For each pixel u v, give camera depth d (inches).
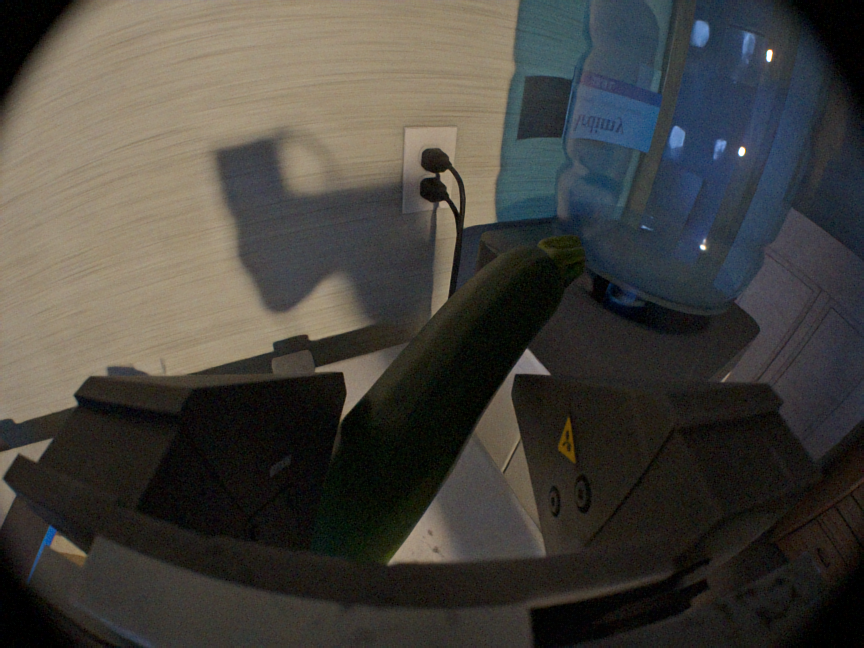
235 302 16.61
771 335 38.40
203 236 13.72
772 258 35.95
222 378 2.46
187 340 16.47
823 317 29.78
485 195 19.21
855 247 27.04
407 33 11.75
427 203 17.80
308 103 12.26
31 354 11.31
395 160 15.70
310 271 17.60
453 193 18.28
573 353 13.27
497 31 12.92
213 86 9.98
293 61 10.80
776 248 34.81
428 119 14.94
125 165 9.95
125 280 12.78
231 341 17.91
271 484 2.51
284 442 2.85
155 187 11.25
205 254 14.29
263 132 12.21
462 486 13.00
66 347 12.54
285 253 16.30
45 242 9.36
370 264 18.99
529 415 4.29
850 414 26.02
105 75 7.25
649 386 2.08
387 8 10.67
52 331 11.61
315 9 9.65
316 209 15.61
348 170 15.05
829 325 28.88
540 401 3.87
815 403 31.88
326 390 4.23
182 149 10.94
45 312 10.90
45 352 11.84
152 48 7.69
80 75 6.58
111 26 6.12
